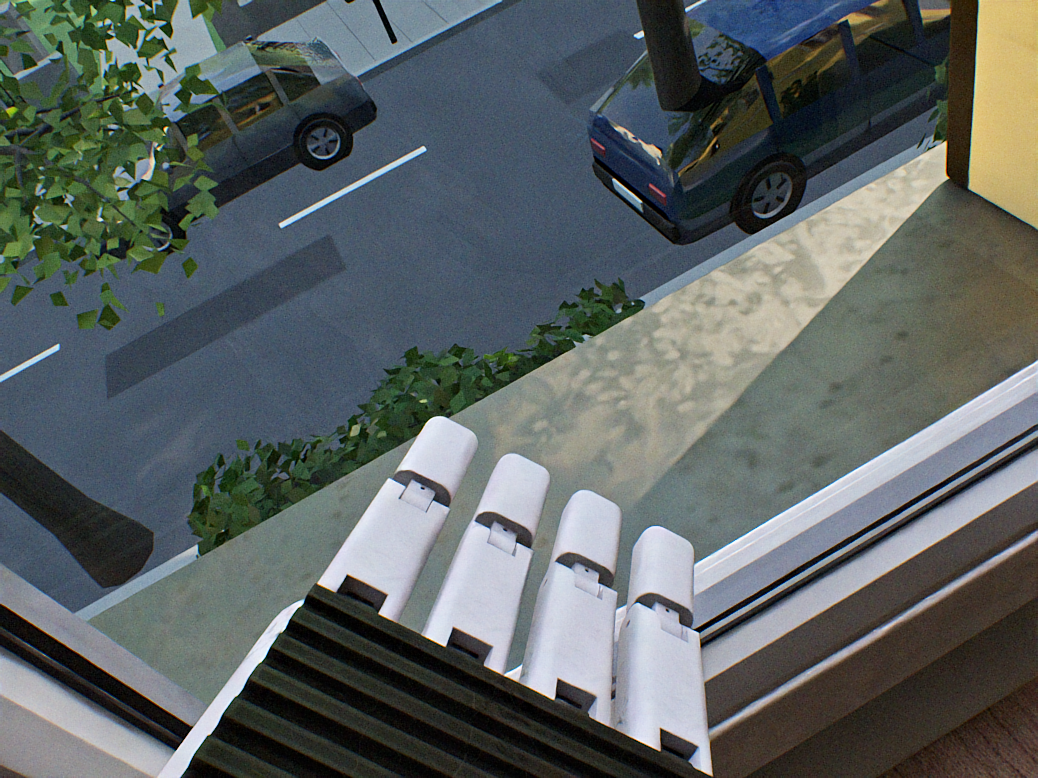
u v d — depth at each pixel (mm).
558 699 145
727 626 376
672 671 165
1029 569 391
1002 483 383
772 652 368
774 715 374
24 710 219
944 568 372
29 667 229
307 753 92
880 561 377
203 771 85
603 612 172
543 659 151
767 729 381
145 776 255
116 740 250
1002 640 455
